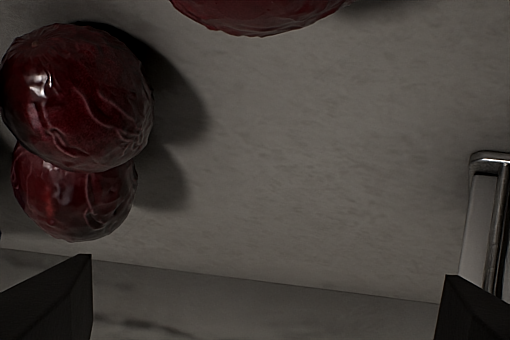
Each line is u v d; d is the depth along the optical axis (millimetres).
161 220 475
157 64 353
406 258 450
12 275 579
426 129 351
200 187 434
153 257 520
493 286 336
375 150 372
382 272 470
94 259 543
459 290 122
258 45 329
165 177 433
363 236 440
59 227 387
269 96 355
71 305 116
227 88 357
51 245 539
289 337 525
